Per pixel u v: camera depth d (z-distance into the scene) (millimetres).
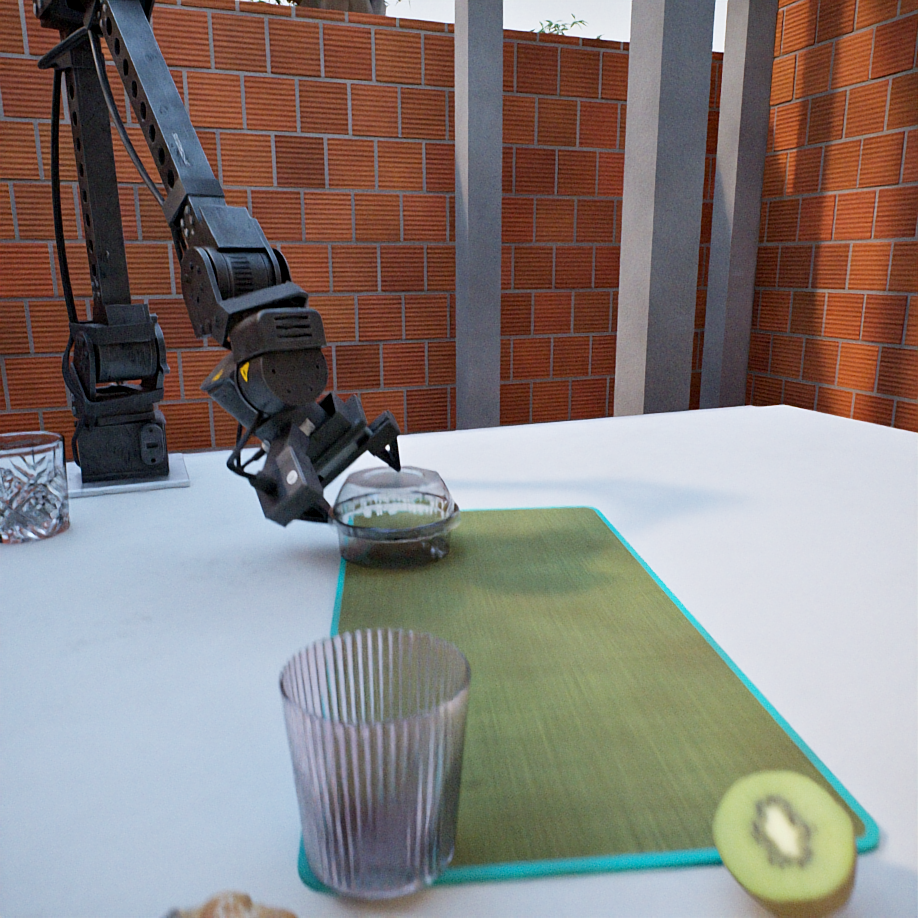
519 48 3299
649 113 1881
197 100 2922
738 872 310
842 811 314
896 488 921
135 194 2923
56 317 2918
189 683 496
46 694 484
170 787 397
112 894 330
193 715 461
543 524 785
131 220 2932
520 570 667
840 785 390
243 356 606
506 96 3327
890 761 416
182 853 353
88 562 700
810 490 914
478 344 3146
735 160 3386
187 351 3103
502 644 537
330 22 3028
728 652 533
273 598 623
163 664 520
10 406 2932
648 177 1907
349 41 3063
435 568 672
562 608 593
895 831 364
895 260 3096
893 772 407
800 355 3604
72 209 2858
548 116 3410
